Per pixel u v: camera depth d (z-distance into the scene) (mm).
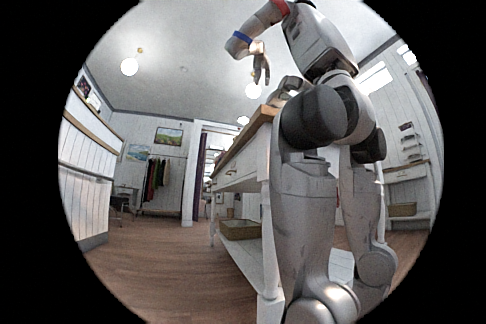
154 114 3595
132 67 1569
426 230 875
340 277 429
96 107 740
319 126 170
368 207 268
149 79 2391
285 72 2401
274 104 603
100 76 1955
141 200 2756
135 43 1567
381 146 273
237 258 701
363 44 1580
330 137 177
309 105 176
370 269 216
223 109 3569
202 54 2017
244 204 2698
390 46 1360
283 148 224
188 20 1425
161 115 3671
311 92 174
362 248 256
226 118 3993
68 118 459
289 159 203
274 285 289
